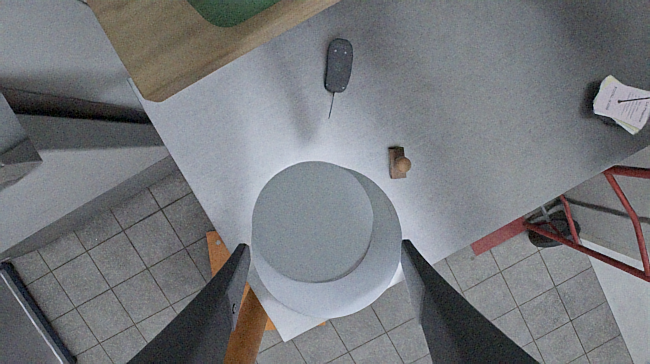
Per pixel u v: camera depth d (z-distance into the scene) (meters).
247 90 0.592
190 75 0.146
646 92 0.589
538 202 0.627
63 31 0.417
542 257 1.584
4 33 0.367
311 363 1.619
